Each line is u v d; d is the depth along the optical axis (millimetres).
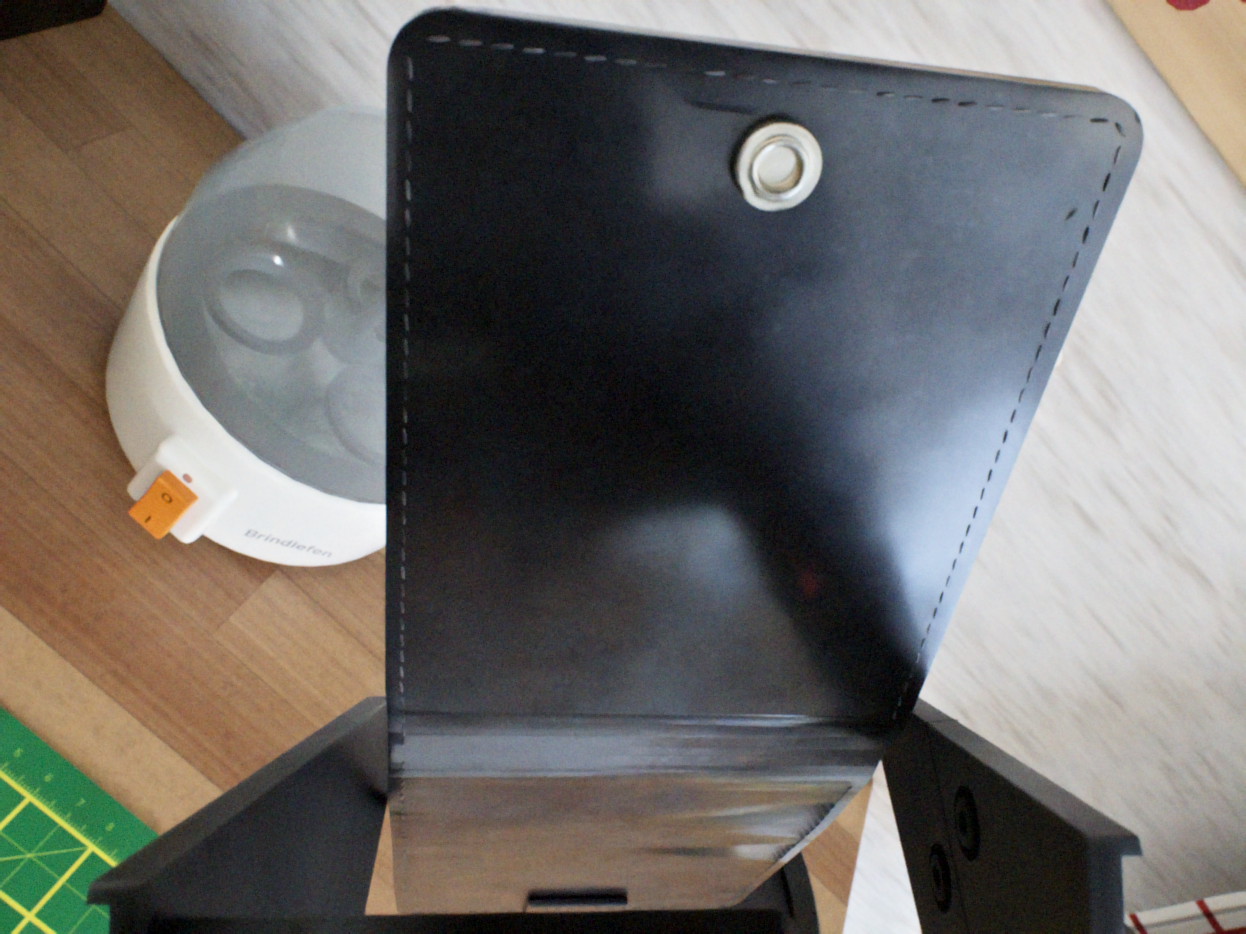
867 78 90
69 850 318
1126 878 596
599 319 100
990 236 100
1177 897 590
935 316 104
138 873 79
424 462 108
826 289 101
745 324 102
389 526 112
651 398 106
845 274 101
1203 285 399
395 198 91
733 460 112
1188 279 399
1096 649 513
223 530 385
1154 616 490
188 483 356
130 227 447
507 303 98
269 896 102
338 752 126
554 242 95
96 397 398
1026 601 512
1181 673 503
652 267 98
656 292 99
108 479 386
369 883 140
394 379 102
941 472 116
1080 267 103
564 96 88
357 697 413
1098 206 99
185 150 489
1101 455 454
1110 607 496
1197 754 528
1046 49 372
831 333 104
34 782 320
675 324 102
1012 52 377
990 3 370
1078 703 536
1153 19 342
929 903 130
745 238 97
